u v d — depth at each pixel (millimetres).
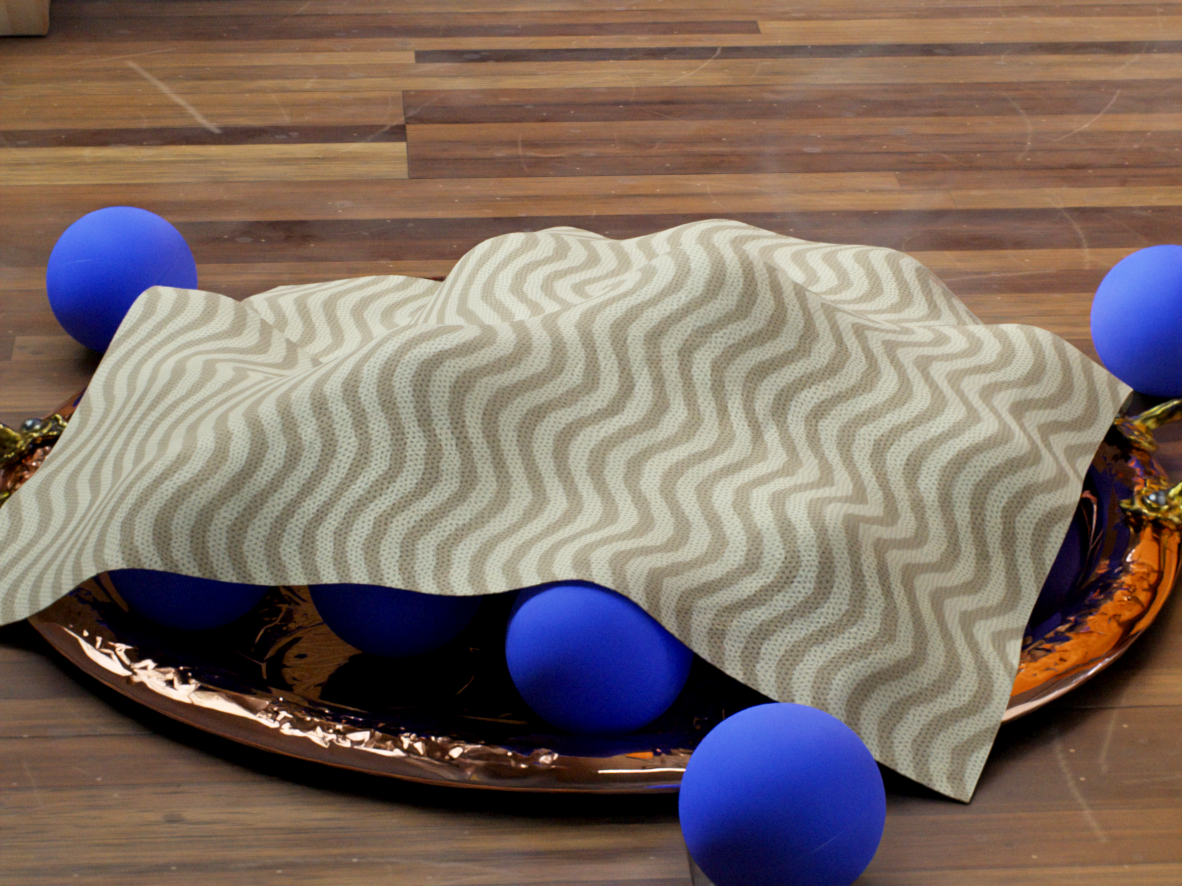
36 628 1302
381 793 1212
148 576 1285
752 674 1219
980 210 1768
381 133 1870
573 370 1316
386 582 1250
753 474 1293
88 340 1554
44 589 1309
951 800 1212
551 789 1195
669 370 1329
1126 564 1346
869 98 1934
